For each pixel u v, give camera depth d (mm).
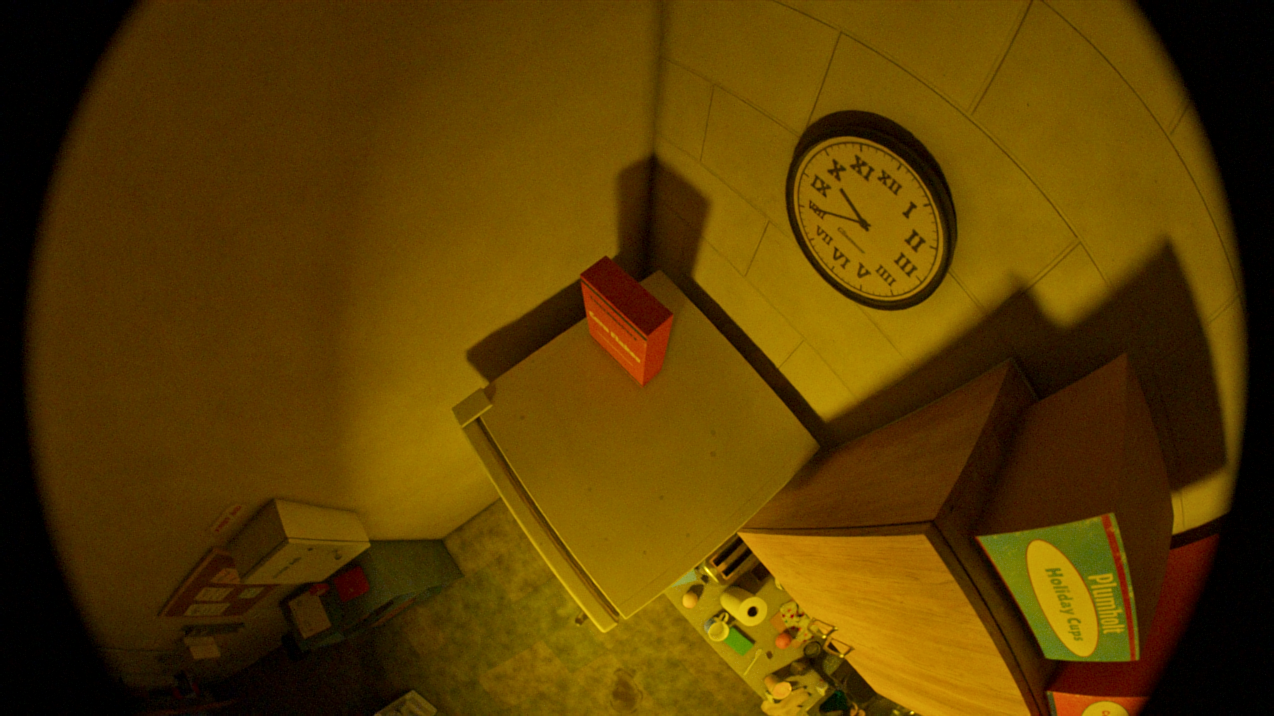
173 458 388
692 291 1152
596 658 1973
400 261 638
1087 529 136
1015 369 375
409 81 392
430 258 688
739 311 1001
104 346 162
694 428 921
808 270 701
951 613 297
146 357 262
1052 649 174
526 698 1819
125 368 220
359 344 700
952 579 278
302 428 712
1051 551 179
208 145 215
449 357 971
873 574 437
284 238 415
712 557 1293
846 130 412
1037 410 308
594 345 1002
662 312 723
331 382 704
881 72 337
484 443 897
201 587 600
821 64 400
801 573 721
